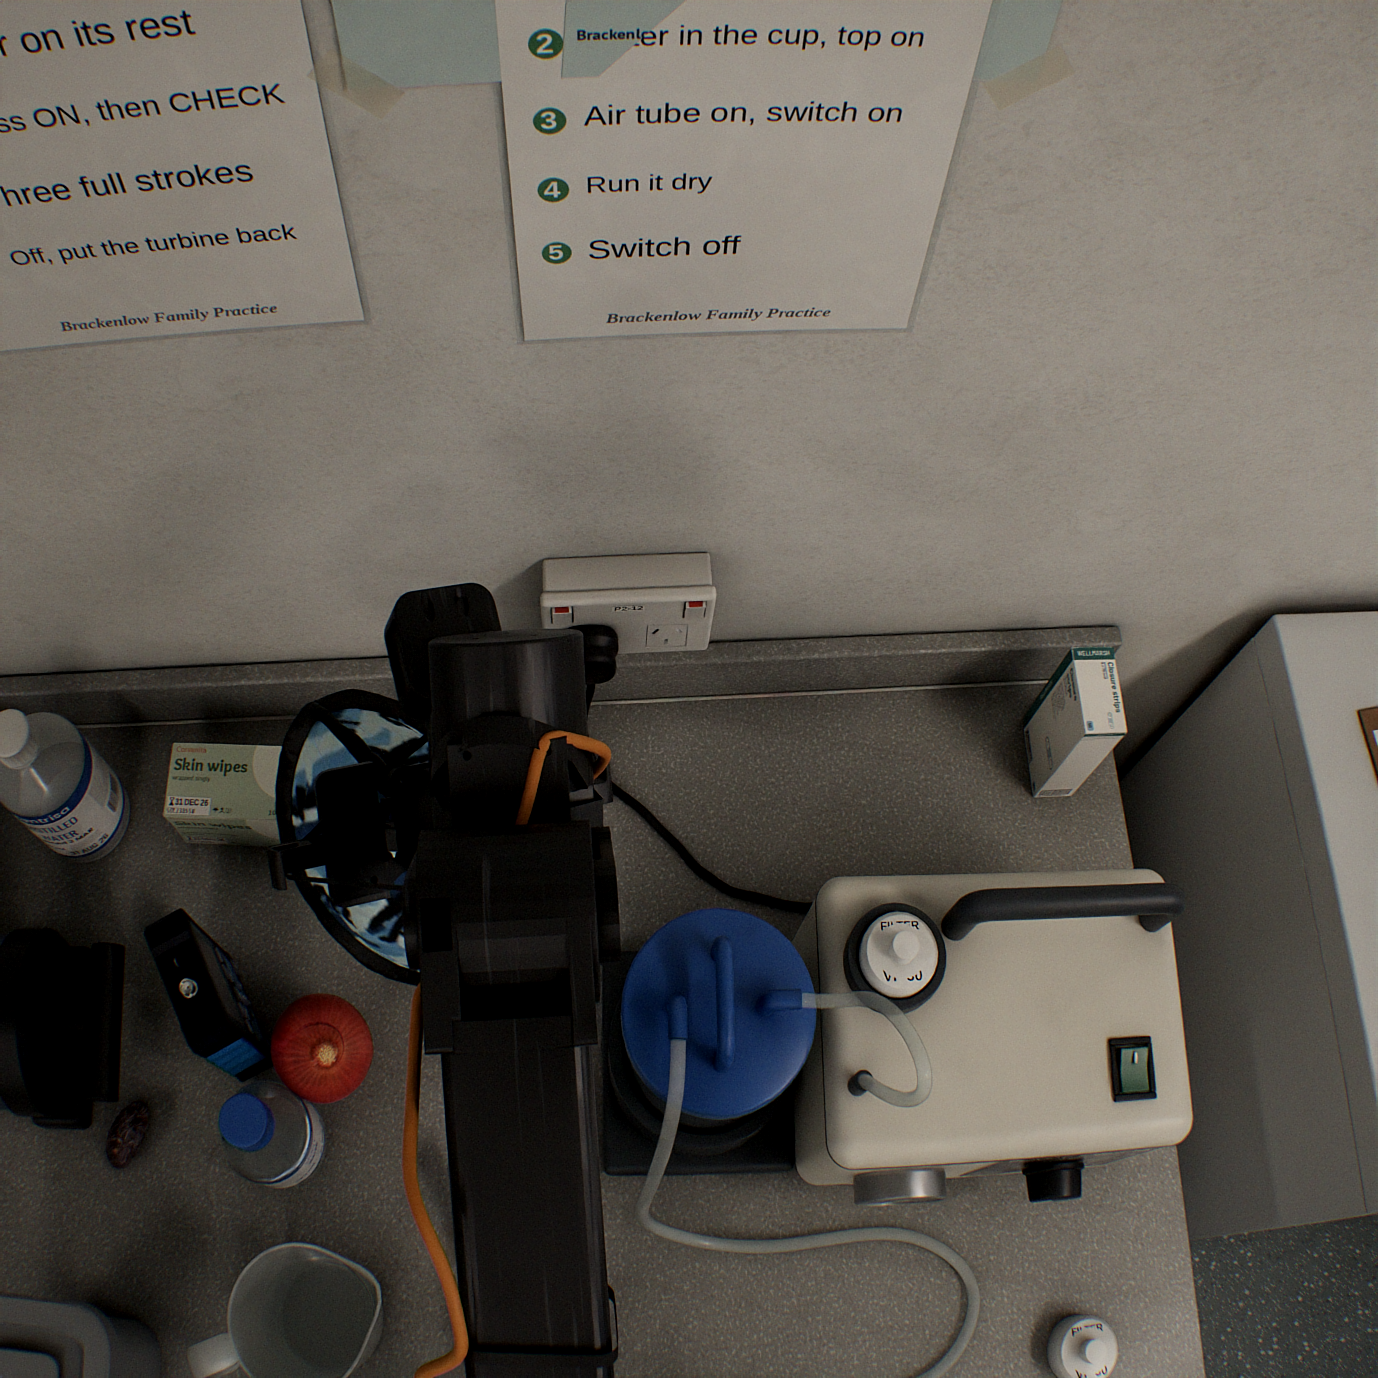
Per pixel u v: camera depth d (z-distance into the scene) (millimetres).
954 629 1004
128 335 623
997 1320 863
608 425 738
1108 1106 759
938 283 647
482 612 574
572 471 776
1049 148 565
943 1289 870
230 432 709
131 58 475
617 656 976
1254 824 1022
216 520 786
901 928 768
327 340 649
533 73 509
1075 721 921
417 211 576
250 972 927
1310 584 978
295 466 745
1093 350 702
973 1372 848
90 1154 866
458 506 799
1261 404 755
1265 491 848
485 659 486
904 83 526
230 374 664
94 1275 833
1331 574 965
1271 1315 1695
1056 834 1007
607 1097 890
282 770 718
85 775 870
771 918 969
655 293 639
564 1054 427
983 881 813
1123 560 923
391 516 802
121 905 938
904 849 995
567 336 663
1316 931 924
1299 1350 1676
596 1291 419
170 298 603
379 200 567
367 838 585
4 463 707
